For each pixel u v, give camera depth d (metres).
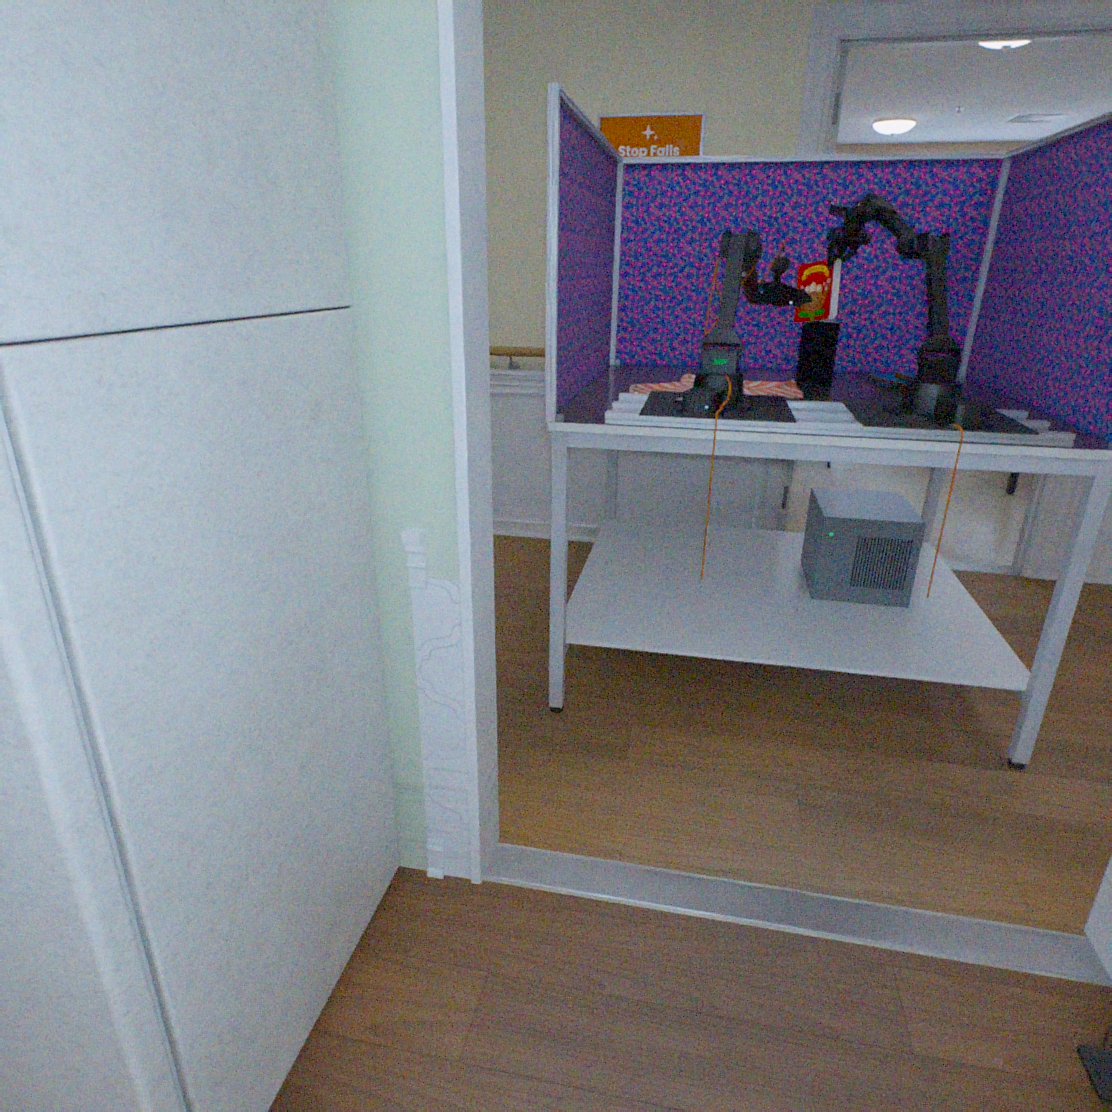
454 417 1.262
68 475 0.694
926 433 1.784
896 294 2.790
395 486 1.348
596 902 1.601
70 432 0.692
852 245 2.222
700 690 2.406
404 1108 1.207
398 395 1.284
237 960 1.043
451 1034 1.324
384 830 1.538
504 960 1.466
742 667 2.547
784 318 2.896
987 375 2.602
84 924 0.775
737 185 2.764
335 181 1.122
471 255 1.215
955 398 1.803
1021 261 2.396
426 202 1.160
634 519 3.604
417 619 1.438
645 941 1.510
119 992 0.821
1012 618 2.928
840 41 2.792
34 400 0.653
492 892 1.624
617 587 2.585
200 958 0.959
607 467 3.201
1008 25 2.646
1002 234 2.576
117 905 0.805
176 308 0.814
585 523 3.660
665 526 3.195
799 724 2.233
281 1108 1.205
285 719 1.114
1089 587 3.224
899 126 6.266
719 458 3.415
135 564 0.787
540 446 3.566
